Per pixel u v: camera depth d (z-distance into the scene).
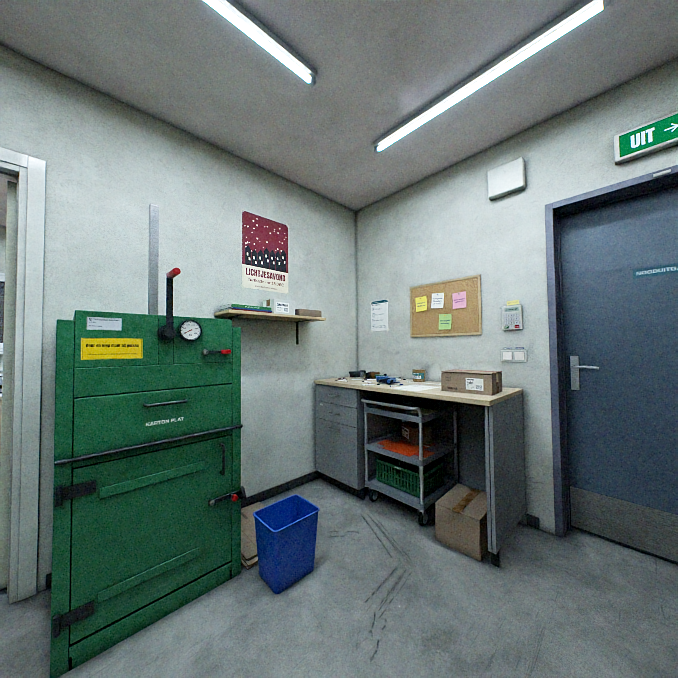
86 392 1.115
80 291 1.549
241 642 1.158
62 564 1.056
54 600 1.039
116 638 1.156
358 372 2.804
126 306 1.686
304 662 1.082
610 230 1.752
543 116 1.834
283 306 2.207
